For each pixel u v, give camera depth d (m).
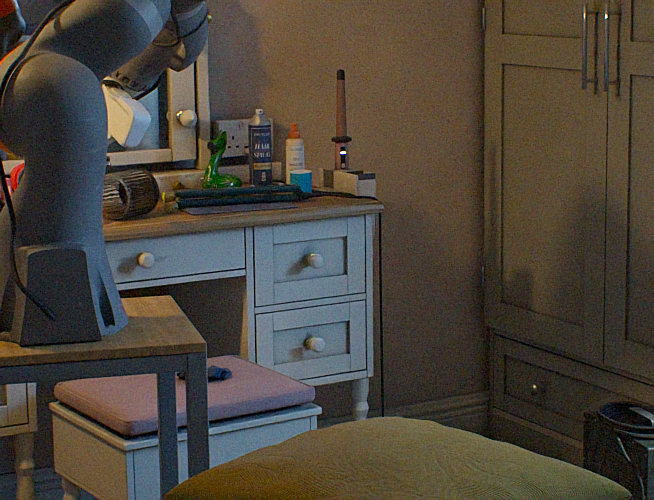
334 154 4.069
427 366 4.306
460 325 4.340
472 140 4.272
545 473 1.903
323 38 4.005
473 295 4.347
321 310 3.579
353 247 3.596
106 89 3.173
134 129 3.140
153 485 3.054
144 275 3.353
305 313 3.560
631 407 3.561
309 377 3.589
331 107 4.045
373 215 3.735
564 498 1.882
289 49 3.963
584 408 4.048
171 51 3.100
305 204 3.575
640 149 3.737
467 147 4.267
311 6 3.976
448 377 4.345
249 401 3.139
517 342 4.255
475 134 4.274
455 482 1.839
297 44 3.972
